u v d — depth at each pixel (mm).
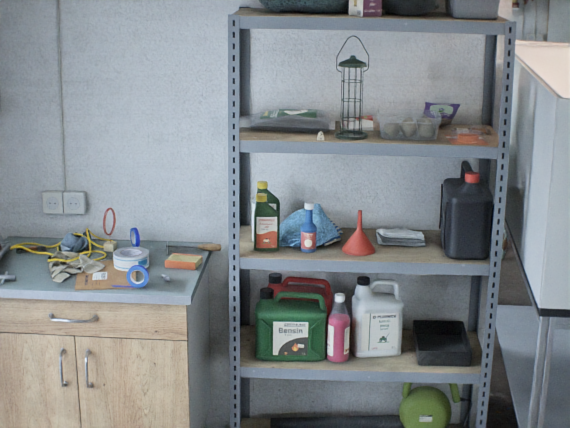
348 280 3761
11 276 3288
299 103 3581
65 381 3338
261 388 3915
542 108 3016
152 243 3726
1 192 3755
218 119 3618
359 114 3288
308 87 3562
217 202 3708
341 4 3197
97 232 3774
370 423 3762
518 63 3640
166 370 3300
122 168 3695
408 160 3614
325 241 3453
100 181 3715
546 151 2912
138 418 3360
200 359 3600
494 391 4398
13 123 3673
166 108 3619
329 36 3505
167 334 3261
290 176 3661
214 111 3610
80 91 3621
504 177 3198
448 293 3750
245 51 3534
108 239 3747
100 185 3720
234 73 3161
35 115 3658
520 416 3664
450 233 3324
